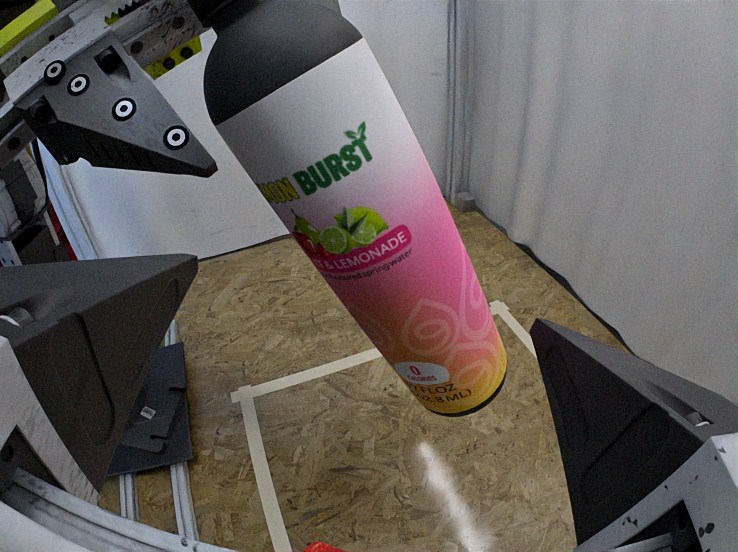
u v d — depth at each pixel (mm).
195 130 671
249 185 793
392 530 392
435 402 174
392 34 694
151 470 449
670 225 444
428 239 122
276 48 82
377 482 444
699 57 303
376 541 382
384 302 131
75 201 622
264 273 787
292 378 579
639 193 481
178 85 604
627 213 514
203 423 516
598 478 61
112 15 104
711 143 335
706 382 417
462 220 905
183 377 551
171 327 646
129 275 66
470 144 868
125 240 747
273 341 641
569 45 505
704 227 382
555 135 625
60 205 590
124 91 95
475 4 666
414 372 159
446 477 442
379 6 651
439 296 133
